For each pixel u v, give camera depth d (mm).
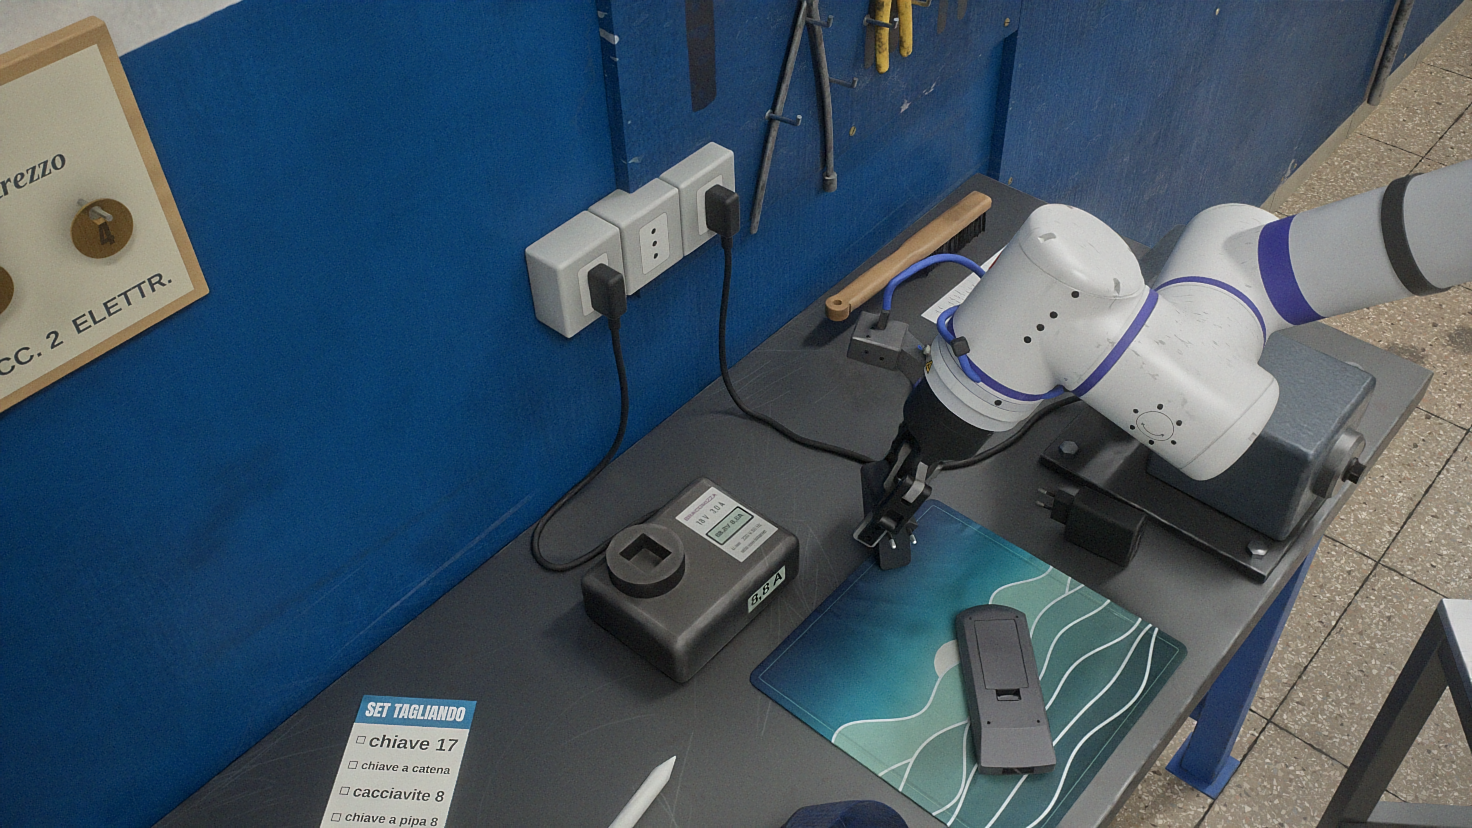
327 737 1152
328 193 968
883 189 1592
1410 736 1576
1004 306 1037
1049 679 1175
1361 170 3063
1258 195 2784
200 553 1031
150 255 863
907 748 1130
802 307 1573
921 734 1139
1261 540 1267
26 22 753
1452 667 1422
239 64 866
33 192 785
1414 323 2693
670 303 1362
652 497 1337
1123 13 1846
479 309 1147
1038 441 1380
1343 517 2342
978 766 1109
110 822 1089
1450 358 2619
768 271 1478
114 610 992
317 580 1147
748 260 1437
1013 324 1035
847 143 1447
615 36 1096
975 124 1698
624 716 1160
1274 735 2043
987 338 1053
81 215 796
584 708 1167
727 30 1203
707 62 1201
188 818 1101
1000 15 1579
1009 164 1786
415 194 1032
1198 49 2130
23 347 825
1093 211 2101
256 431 1019
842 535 1297
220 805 1109
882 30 1365
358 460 1118
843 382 1447
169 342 922
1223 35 2188
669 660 1156
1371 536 2311
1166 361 1012
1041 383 1067
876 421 1405
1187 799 1971
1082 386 1042
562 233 1165
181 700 1088
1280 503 1231
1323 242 1032
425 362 1126
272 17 869
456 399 1178
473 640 1220
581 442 1353
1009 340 1042
